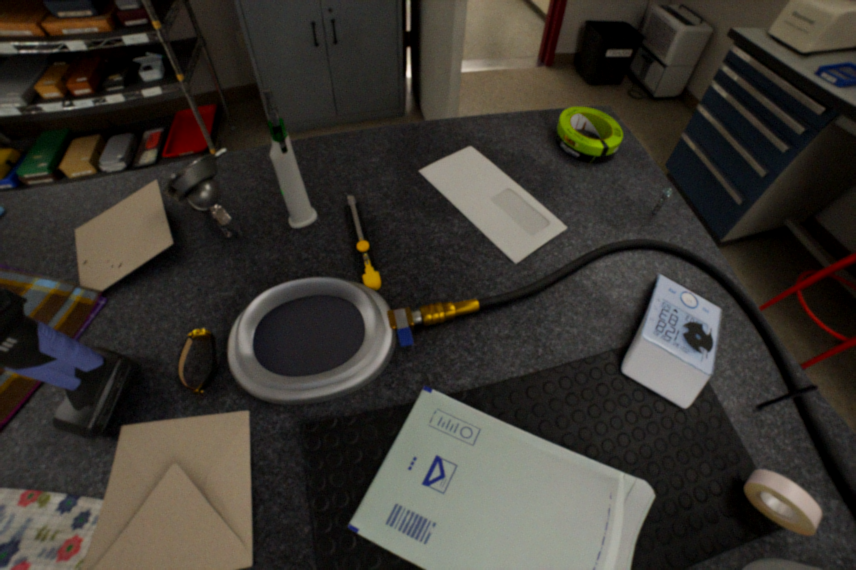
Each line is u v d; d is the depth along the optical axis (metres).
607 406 0.433
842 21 1.199
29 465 0.369
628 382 0.450
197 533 0.335
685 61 2.331
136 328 0.466
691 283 0.541
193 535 0.334
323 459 0.391
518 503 0.341
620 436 0.413
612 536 0.308
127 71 1.496
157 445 0.383
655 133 2.347
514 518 0.333
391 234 0.572
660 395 0.441
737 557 0.346
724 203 1.675
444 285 0.526
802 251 1.841
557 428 0.419
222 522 0.342
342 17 1.744
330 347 0.445
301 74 1.921
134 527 0.333
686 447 0.404
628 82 2.697
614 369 0.460
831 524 0.366
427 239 0.569
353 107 2.161
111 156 1.721
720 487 0.378
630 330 0.496
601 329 0.496
